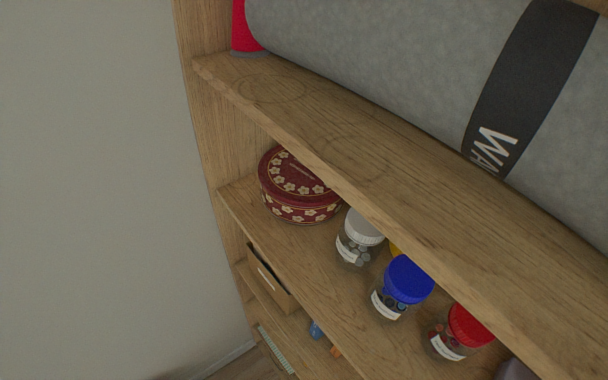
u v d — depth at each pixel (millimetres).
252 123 488
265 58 347
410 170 196
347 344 337
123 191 420
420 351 331
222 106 425
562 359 99
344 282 404
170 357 904
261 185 464
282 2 239
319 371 553
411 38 164
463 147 186
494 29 129
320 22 215
